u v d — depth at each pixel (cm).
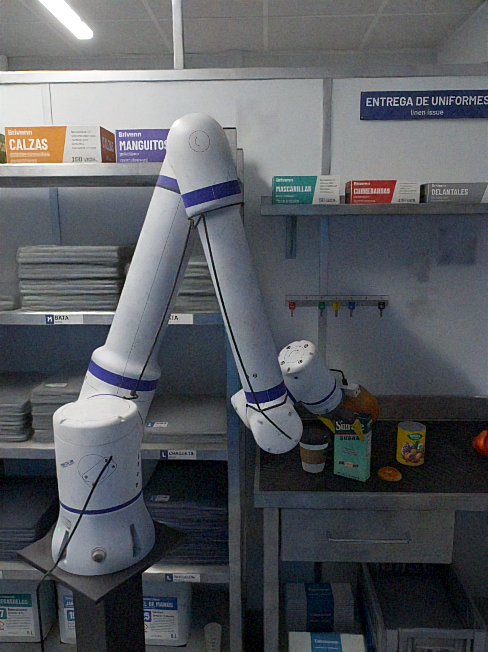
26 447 149.0
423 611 171.2
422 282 180.0
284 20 292.3
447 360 184.8
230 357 141.6
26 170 134.4
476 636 148.6
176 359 188.2
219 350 187.0
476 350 183.8
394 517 135.4
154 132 137.3
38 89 172.7
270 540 139.8
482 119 169.6
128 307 113.8
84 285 143.6
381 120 170.7
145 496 161.4
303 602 177.2
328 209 150.5
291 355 122.7
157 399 177.5
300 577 202.7
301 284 181.6
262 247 179.7
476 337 182.9
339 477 142.7
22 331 188.3
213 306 143.1
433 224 176.3
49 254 141.8
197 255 169.7
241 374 108.5
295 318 183.9
